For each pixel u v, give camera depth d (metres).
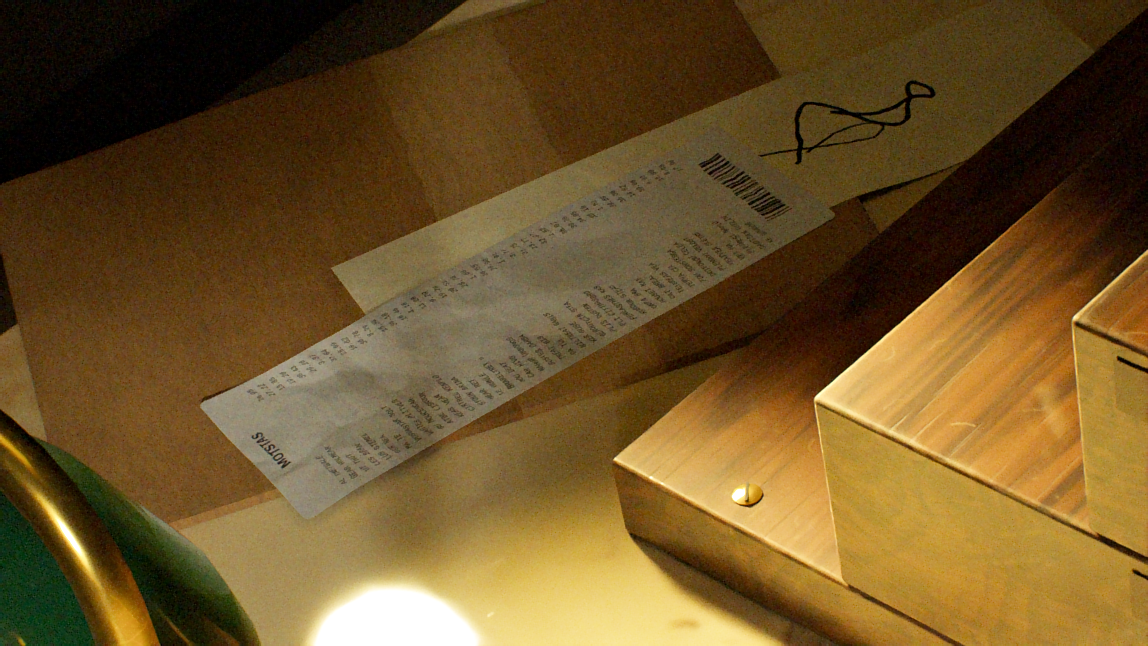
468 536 0.959
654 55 1.129
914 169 1.058
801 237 1.036
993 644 0.837
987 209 0.990
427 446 0.988
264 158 1.121
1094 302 0.735
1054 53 1.096
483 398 1.001
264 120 1.140
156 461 1.004
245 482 0.989
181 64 2.752
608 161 1.085
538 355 1.012
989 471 0.799
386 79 1.146
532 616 0.929
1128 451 0.746
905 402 0.824
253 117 1.143
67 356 1.053
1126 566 0.773
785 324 0.964
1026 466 0.798
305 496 0.980
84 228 1.109
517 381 1.004
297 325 1.045
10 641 0.600
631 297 1.026
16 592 0.603
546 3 1.166
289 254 1.076
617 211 1.062
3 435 0.554
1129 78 1.030
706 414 0.939
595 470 0.973
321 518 0.977
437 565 0.952
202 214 1.101
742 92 1.103
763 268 1.027
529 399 0.997
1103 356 0.731
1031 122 1.021
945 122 1.077
